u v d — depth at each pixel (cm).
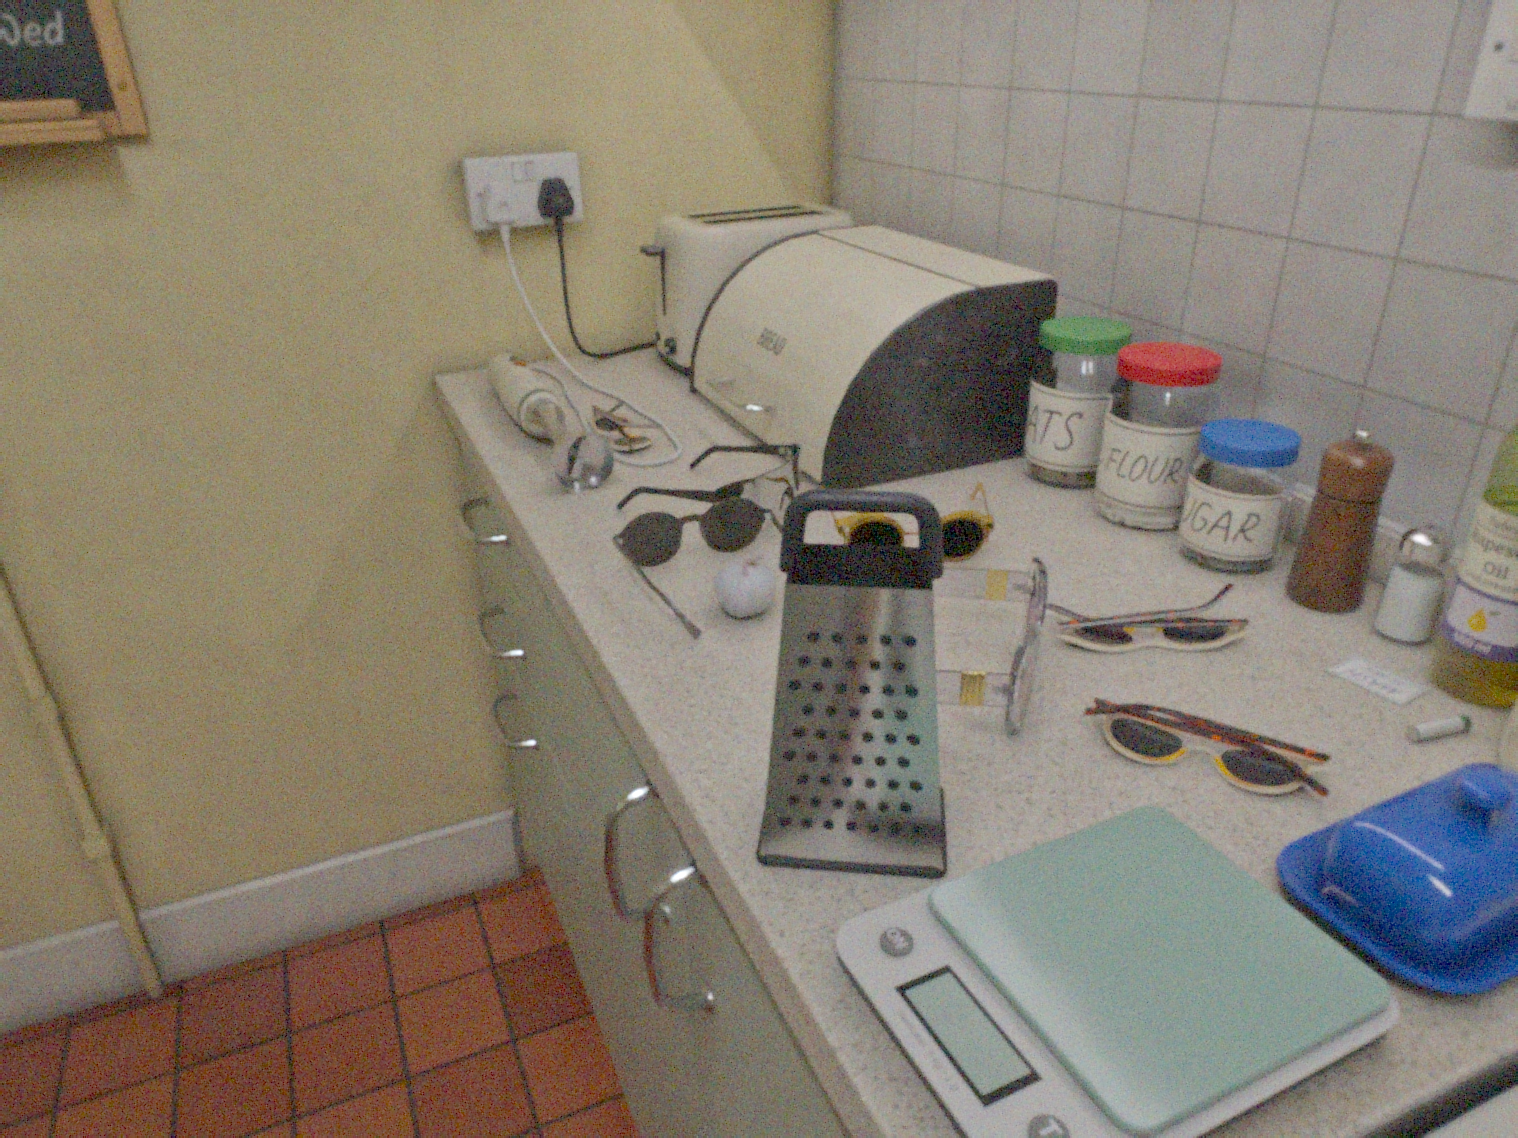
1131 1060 43.7
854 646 52.6
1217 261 95.0
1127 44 99.5
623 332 153.8
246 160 126.3
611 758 93.5
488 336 146.3
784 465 96.5
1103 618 77.6
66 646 141.1
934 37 126.7
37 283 123.1
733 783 65.1
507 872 184.1
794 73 148.0
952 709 71.6
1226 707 71.0
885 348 100.3
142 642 144.8
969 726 69.8
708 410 128.8
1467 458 77.8
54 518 134.1
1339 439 87.3
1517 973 49.2
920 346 101.7
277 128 126.2
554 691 115.8
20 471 130.4
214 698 152.1
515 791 177.5
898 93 136.1
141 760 151.7
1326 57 81.6
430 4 127.1
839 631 52.4
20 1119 146.0
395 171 133.1
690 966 81.2
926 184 134.4
